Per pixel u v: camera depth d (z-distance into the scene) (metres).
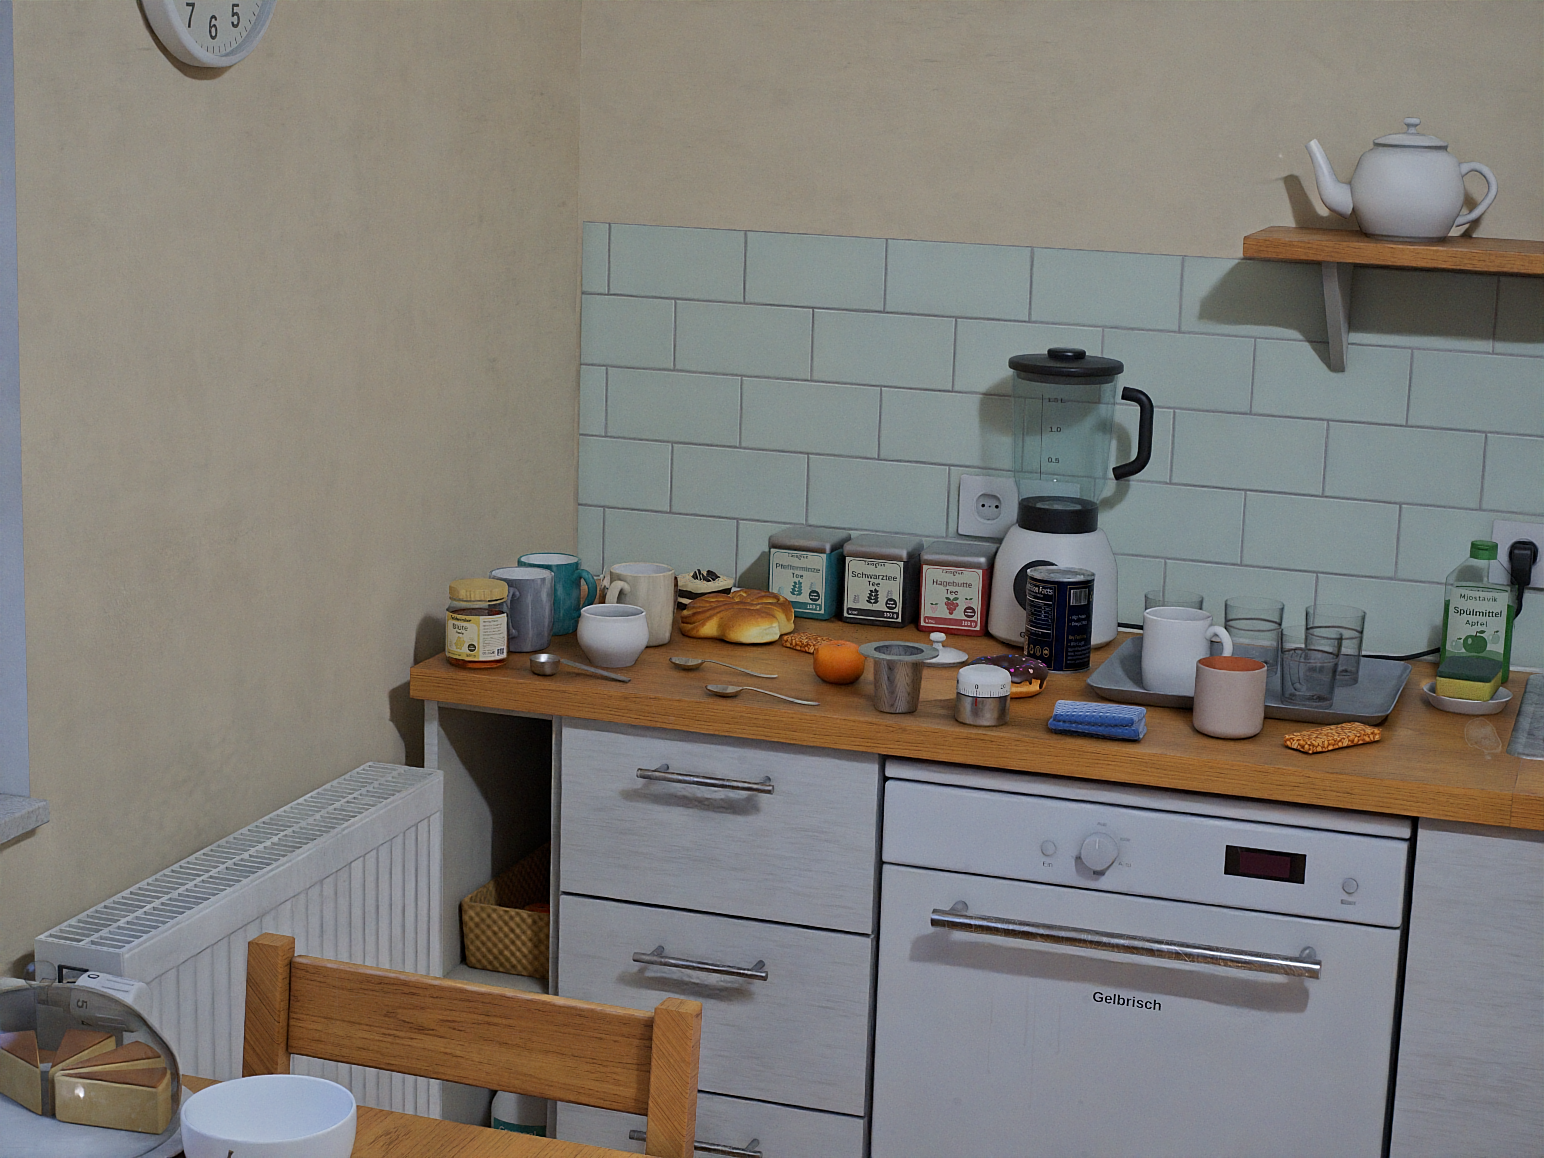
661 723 3.212
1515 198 3.383
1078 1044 3.135
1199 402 3.554
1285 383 3.513
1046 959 3.129
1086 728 3.067
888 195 3.646
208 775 2.967
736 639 3.470
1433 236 3.284
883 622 3.606
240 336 2.944
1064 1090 3.151
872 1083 3.259
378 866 3.084
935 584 3.567
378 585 3.317
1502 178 3.384
